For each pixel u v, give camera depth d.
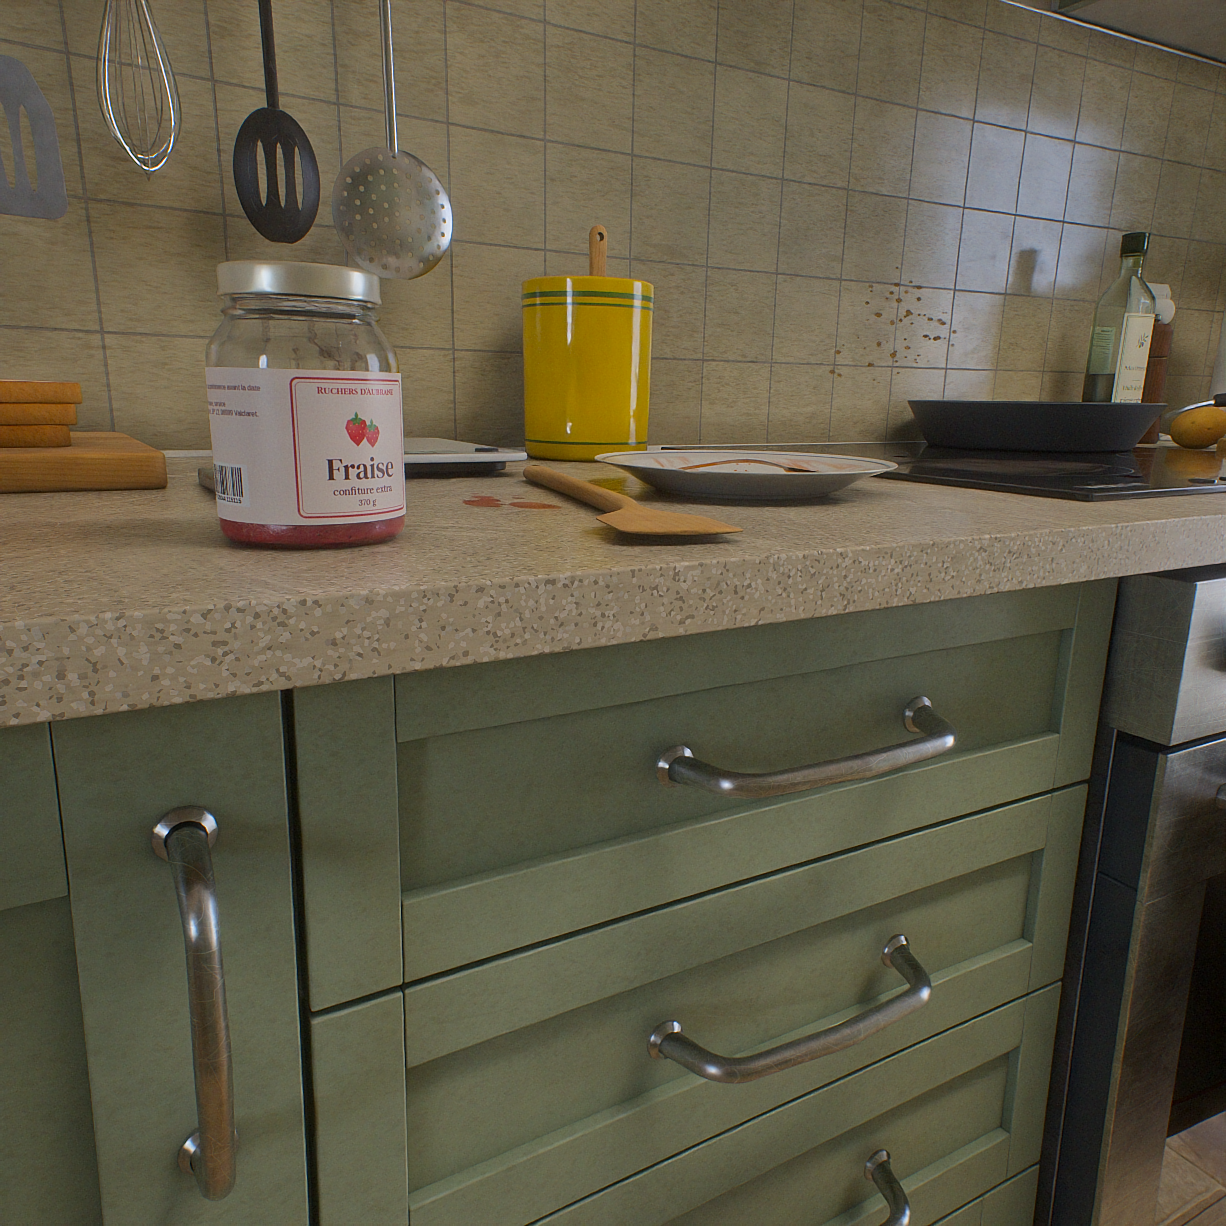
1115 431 1.021
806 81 1.062
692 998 0.486
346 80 0.826
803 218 1.099
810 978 0.530
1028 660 0.569
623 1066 0.471
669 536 0.432
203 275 0.802
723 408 1.098
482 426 0.953
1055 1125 0.698
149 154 0.700
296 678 0.299
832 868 0.508
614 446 0.862
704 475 0.556
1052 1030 0.655
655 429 1.058
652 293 0.867
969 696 0.549
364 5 0.822
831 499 0.597
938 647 0.514
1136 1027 0.625
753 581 0.386
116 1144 0.343
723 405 1.097
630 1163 0.477
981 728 0.560
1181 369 1.530
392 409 0.388
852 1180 0.588
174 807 0.328
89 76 0.737
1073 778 0.605
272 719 0.338
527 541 0.410
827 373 1.166
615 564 0.360
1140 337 1.278
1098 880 0.637
